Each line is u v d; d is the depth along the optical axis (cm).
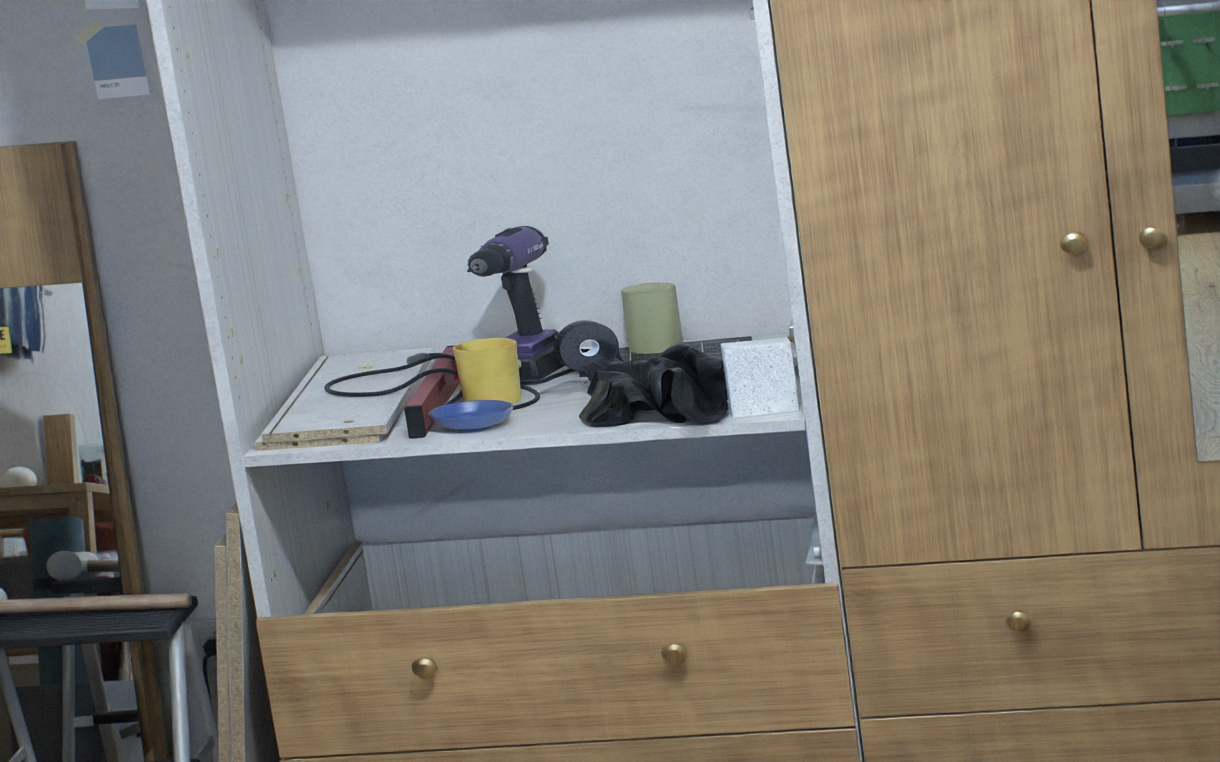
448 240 494.9
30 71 493.6
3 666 485.3
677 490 503.0
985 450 432.9
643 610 444.2
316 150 492.8
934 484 435.0
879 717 446.1
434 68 487.3
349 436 445.8
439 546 497.8
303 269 492.4
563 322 496.9
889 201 424.3
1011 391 430.2
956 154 421.7
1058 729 443.4
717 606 443.0
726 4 480.2
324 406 459.2
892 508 436.5
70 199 494.4
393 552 498.8
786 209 428.0
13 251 496.4
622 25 482.7
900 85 419.8
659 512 504.3
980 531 436.3
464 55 486.3
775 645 443.9
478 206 492.9
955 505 435.5
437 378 462.0
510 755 452.4
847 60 419.5
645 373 448.1
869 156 422.9
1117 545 435.0
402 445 443.0
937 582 438.9
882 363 430.8
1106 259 423.8
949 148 421.5
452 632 447.9
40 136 496.4
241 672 455.4
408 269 496.8
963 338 428.7
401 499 507.8
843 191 424.5
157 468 510.3
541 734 451.1
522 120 488.3
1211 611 436.4
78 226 497.8
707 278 492.7
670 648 442.3
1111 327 426.4
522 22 484.0
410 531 509.3
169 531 513.2
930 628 441.0
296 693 452.8
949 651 441.7
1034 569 437.1
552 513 506.1
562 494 505.0
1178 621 437.2
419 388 456.6
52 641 471.0
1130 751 443.3
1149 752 443.1
